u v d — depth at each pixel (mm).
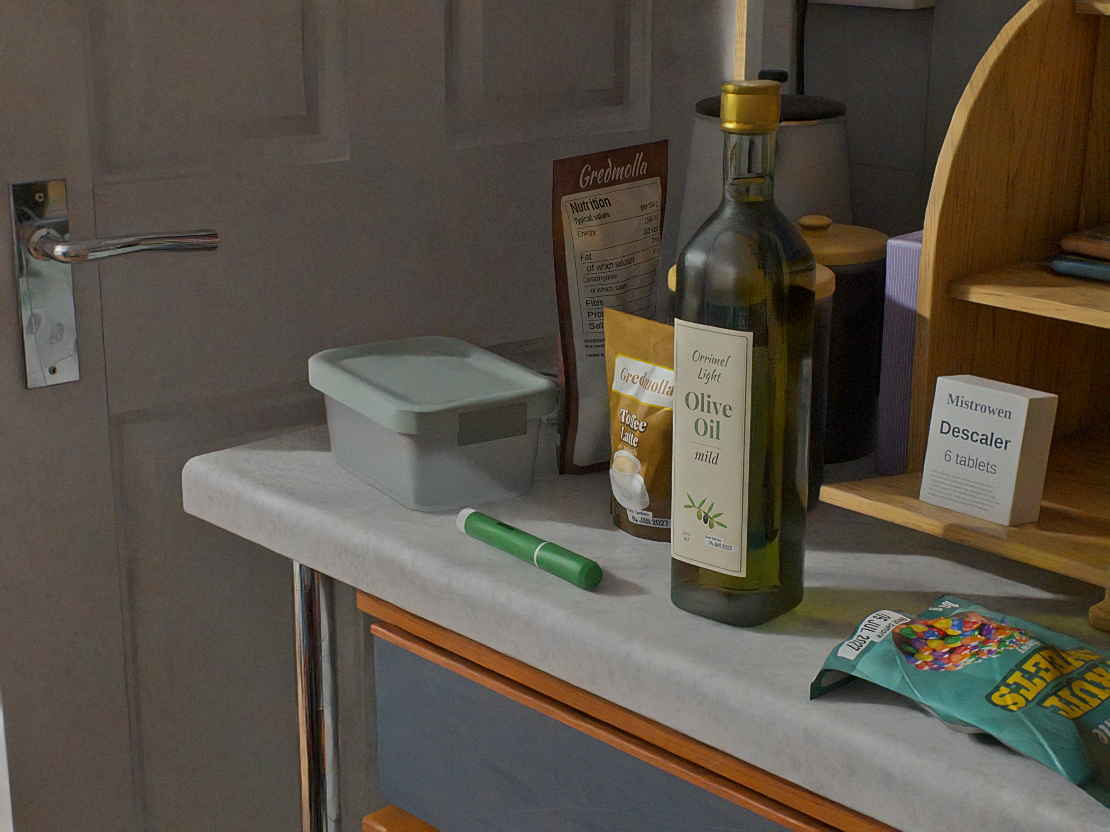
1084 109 1223
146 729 1460
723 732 940
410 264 1495
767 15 1604
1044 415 1046
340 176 1436
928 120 1517
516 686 1110
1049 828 806
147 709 1456
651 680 972
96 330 1343
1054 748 817
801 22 1531
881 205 1568
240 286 1406
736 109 941
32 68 1269
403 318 1503
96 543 1383
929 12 1496
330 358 1259
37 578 1361
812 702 913
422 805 1202
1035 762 853
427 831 1215
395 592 1124
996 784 833
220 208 1380
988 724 844
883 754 869
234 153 1386
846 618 1014
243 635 1484
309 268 1439
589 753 1069
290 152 1412
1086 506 1151
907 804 861
